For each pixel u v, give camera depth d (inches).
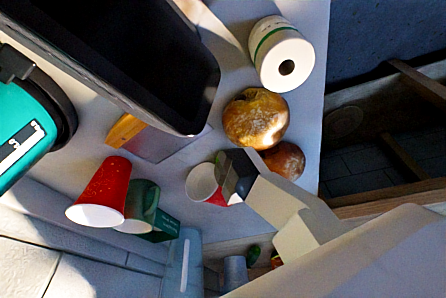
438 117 49.27
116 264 21.36
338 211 26.90
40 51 3.85
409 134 56.70
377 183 50.84
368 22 39.87
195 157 14.63
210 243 30.35
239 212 22.43
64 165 14.39
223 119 10.79
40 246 15.28
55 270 15.82
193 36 5.87
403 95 47.06
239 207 21.45
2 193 8.27
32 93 8.82
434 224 2.29
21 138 8.28
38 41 3.20
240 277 34.11
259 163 2.91
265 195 2.81
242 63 9.54
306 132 13.37
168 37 5.11
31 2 3.08
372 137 57.73
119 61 3.98
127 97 4.01
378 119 52.45
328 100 46.80
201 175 15.89
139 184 15.67
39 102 9.06
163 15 5.13
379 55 45.17
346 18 39.09
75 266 17.33
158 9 5.04
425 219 2.34
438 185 26.80
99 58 3.70
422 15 39.53
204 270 41.31
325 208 2.48
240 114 9.81
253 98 10.10
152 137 12.53
